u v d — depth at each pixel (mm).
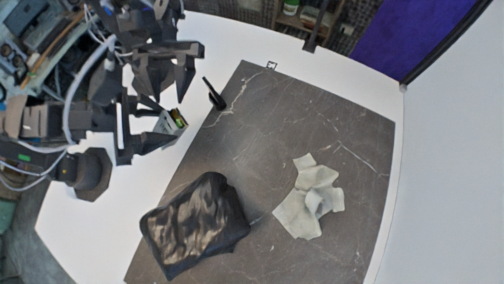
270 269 428
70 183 418
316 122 582
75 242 425
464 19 286
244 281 417
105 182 494
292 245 451
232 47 705
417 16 957
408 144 525
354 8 1286
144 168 523
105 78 162
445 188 316
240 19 1931
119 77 182
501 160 174
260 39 724
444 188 319
